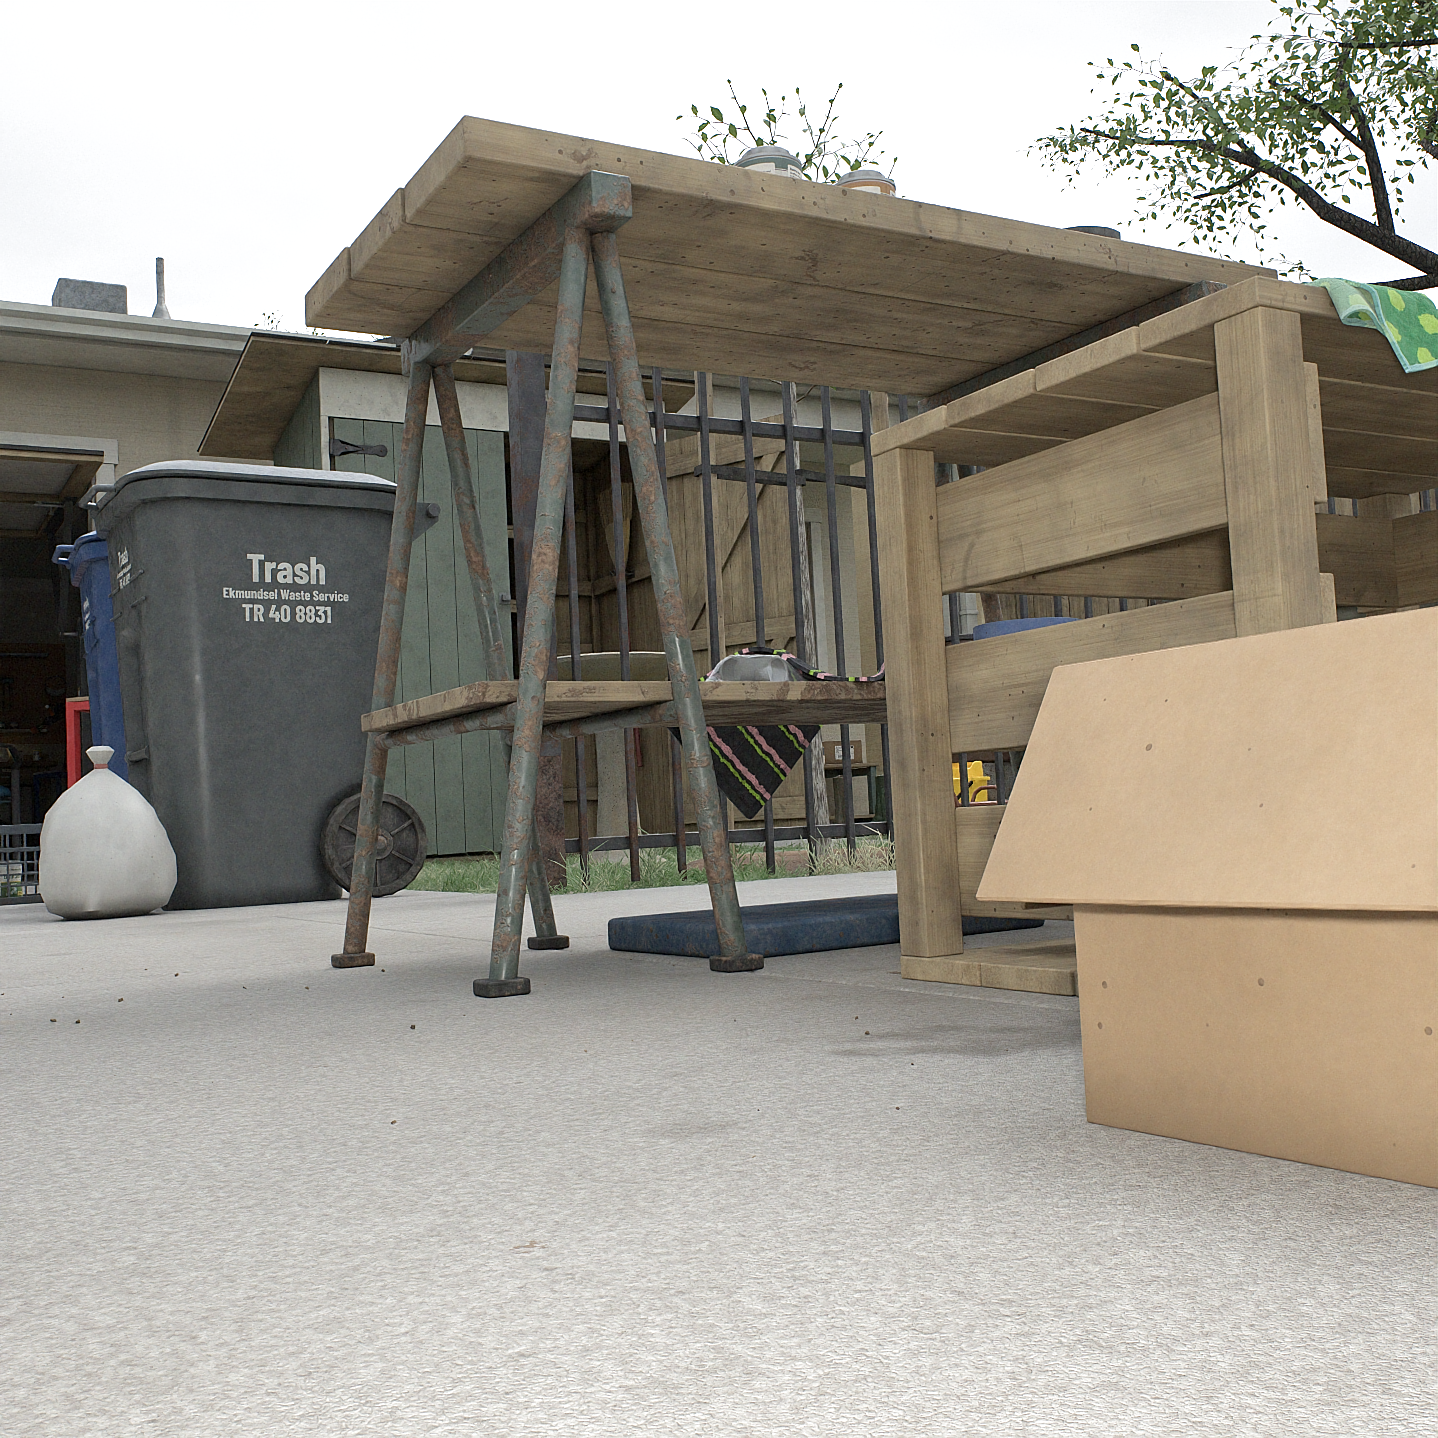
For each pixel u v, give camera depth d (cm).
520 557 347.9
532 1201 58.6
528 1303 46.0
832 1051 91.9
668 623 143.2
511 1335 43.1
